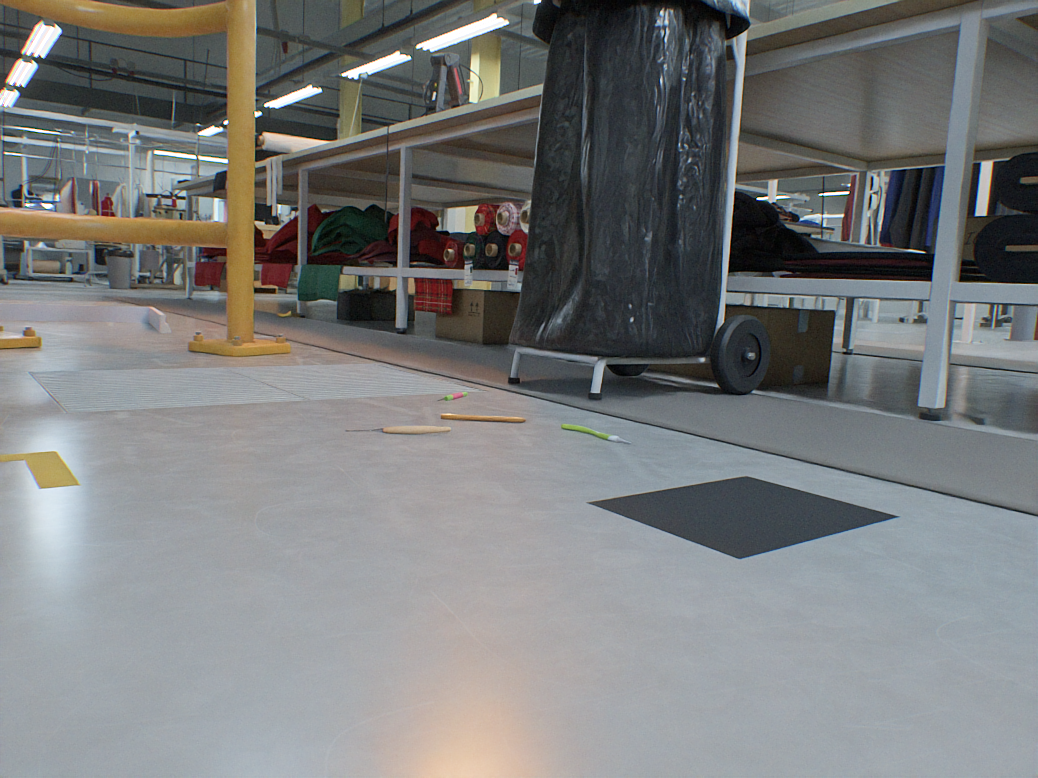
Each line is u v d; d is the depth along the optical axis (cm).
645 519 87.9
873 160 352.9
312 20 1878.7
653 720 47.1
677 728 46.3
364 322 442.6
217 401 155.4
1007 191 163.7
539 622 60.0
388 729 44.8
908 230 595.6
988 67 207.6
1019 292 158.0
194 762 41.0
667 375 240.3
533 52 2208.3
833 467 119.0
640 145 170.6
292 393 170.0
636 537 81.7
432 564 71.1
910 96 240.5
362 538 77.3
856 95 242.3
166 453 108.7
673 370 245.7
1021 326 606.4
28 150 1577.6
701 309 187.0
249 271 243.9
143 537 74.6
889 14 172.7
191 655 52.3
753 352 198.0
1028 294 156.7
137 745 42.2
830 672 54.2
